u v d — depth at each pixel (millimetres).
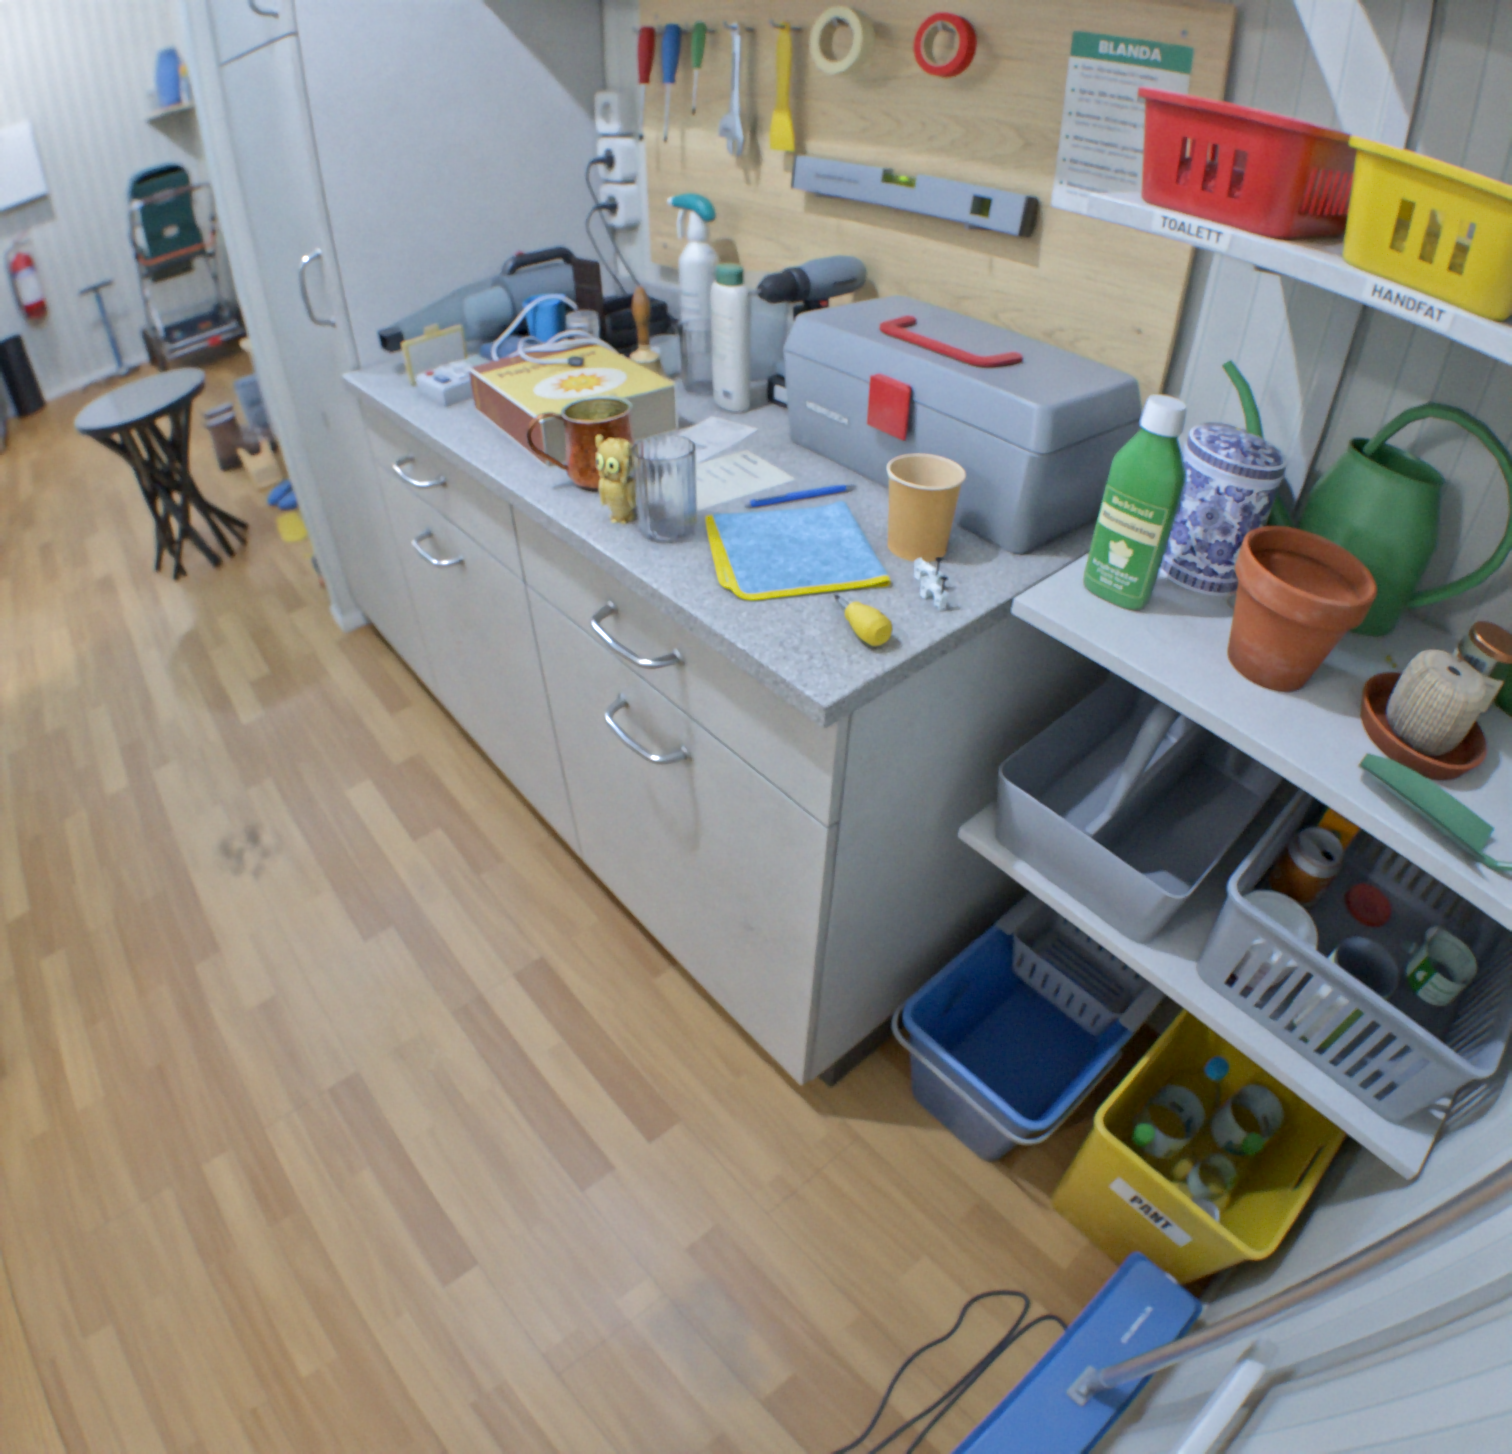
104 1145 1254
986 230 972
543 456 987
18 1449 842
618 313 1363
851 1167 1306
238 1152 1278
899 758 893
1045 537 926
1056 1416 875
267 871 1722
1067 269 926
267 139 1242
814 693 749
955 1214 1245
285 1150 1289
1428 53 524
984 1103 1164
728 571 873
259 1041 1435
